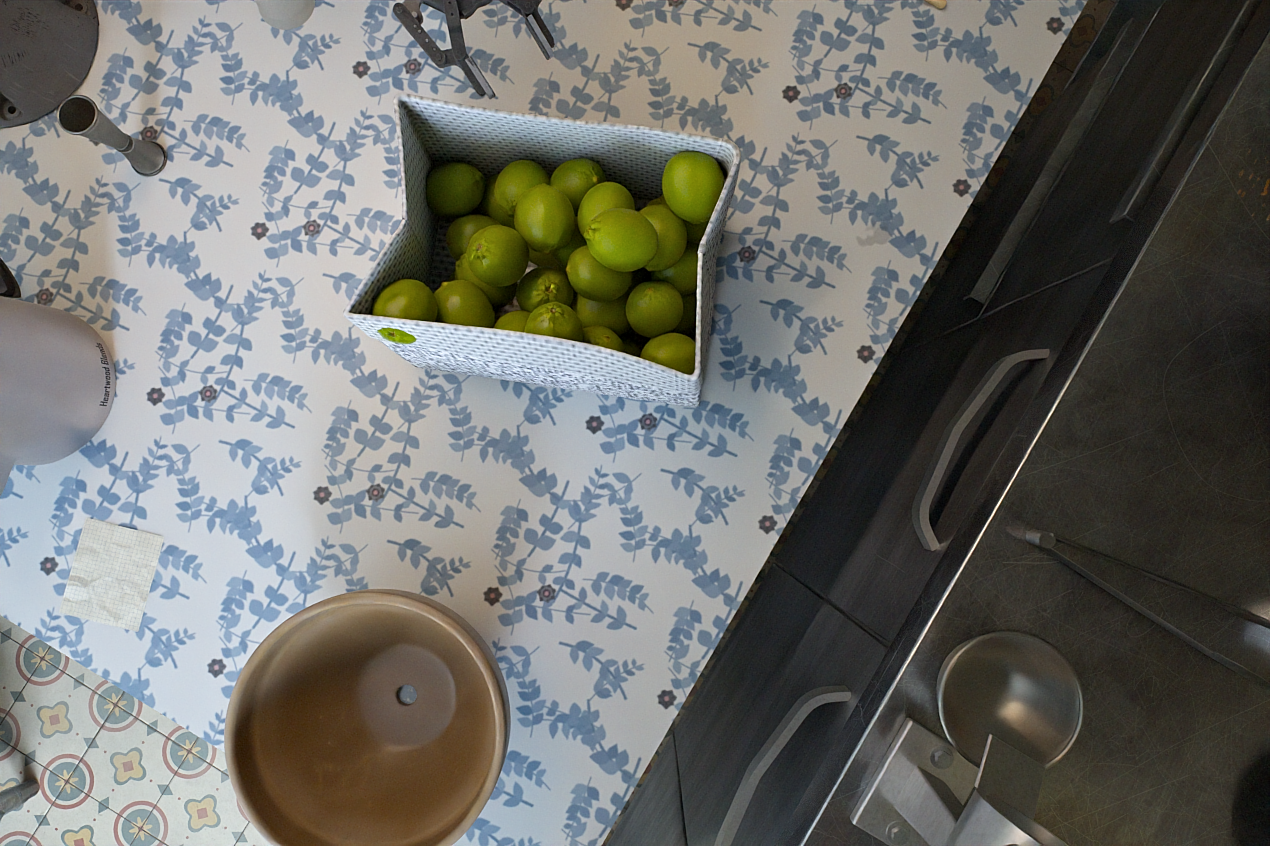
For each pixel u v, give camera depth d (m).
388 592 0.697
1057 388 0.666
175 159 0.848
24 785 1.492
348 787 0.750
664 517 0.816
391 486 0.821
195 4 0.859
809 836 0.633
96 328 0.836
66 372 0.763
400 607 0.723
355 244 0.839
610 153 0.715
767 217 0.836
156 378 0.832
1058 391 0.661
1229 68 0.708
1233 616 0.641
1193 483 0.649
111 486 0.824
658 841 1.075
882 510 0.979
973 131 0.840
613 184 0.694
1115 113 1.005
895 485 0.987
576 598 0.811
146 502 0.823
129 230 0.843
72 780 1.524
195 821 1.516
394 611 0.740
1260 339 0.657
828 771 0.661
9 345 0.700
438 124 0.690
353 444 0.825
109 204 0.845
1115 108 1.017
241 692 0.684
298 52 0.854
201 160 0.847
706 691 1.305
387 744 0.793
